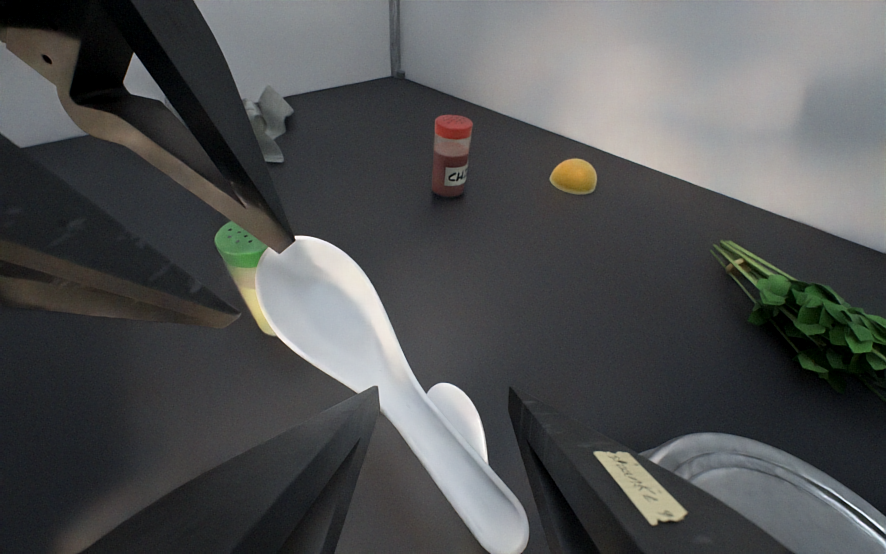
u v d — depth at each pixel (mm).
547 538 80
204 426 249
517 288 373
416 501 224
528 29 650
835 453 264
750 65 471
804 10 417
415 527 214
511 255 413
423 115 737
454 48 781
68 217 62
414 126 689
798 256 449
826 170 468
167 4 85
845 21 401
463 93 823
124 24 82
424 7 785
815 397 299
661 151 593
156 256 75
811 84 441
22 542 197
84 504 212
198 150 110
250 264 244
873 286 414
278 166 535
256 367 286
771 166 505
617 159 636
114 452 233
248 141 103
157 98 611
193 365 283
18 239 55
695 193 558
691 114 541
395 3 818
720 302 377
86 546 198
